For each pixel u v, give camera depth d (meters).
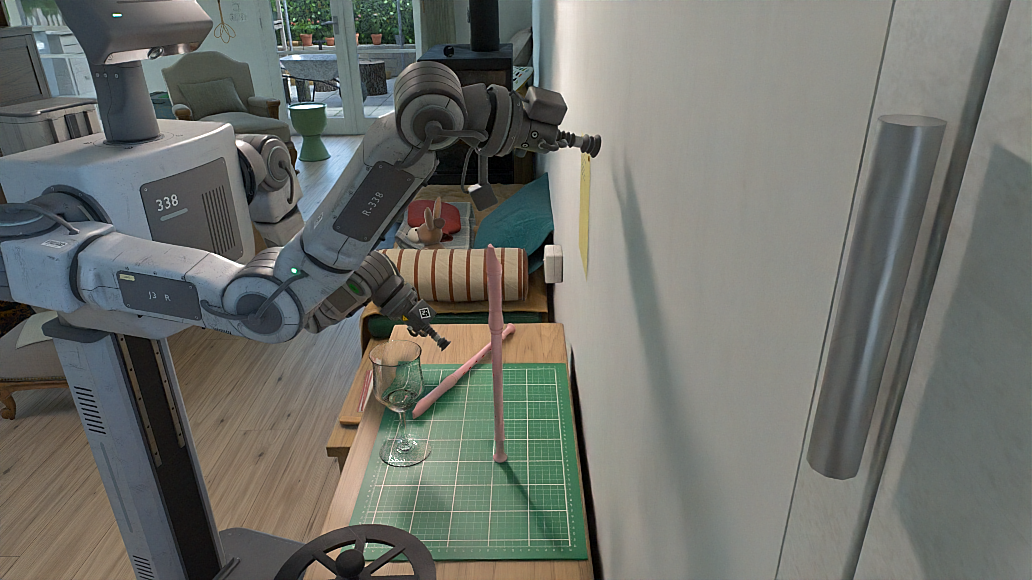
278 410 2.488
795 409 0.232
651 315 0.494
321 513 2.008
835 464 0.173
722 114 0.313
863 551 0.186
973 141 0.139
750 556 0.280
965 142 0.144
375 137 0.661
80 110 1.033
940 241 0.153
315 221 0.729
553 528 0.856
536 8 4.206
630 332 0.593
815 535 0.217
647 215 0.506
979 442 0.138
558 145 0.688
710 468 0.340
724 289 0.313
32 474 2.185
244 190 1.141
